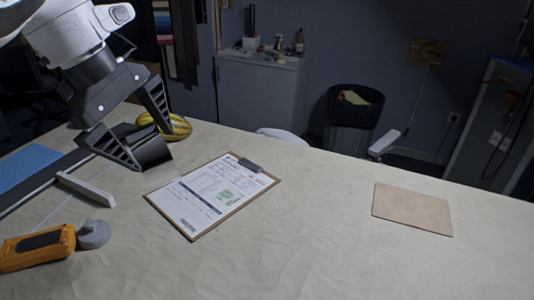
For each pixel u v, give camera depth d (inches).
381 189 32.43
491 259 24.46
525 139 55.59
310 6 85.43
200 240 26.18
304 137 106.37
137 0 106.11
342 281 22.97
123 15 13.94
